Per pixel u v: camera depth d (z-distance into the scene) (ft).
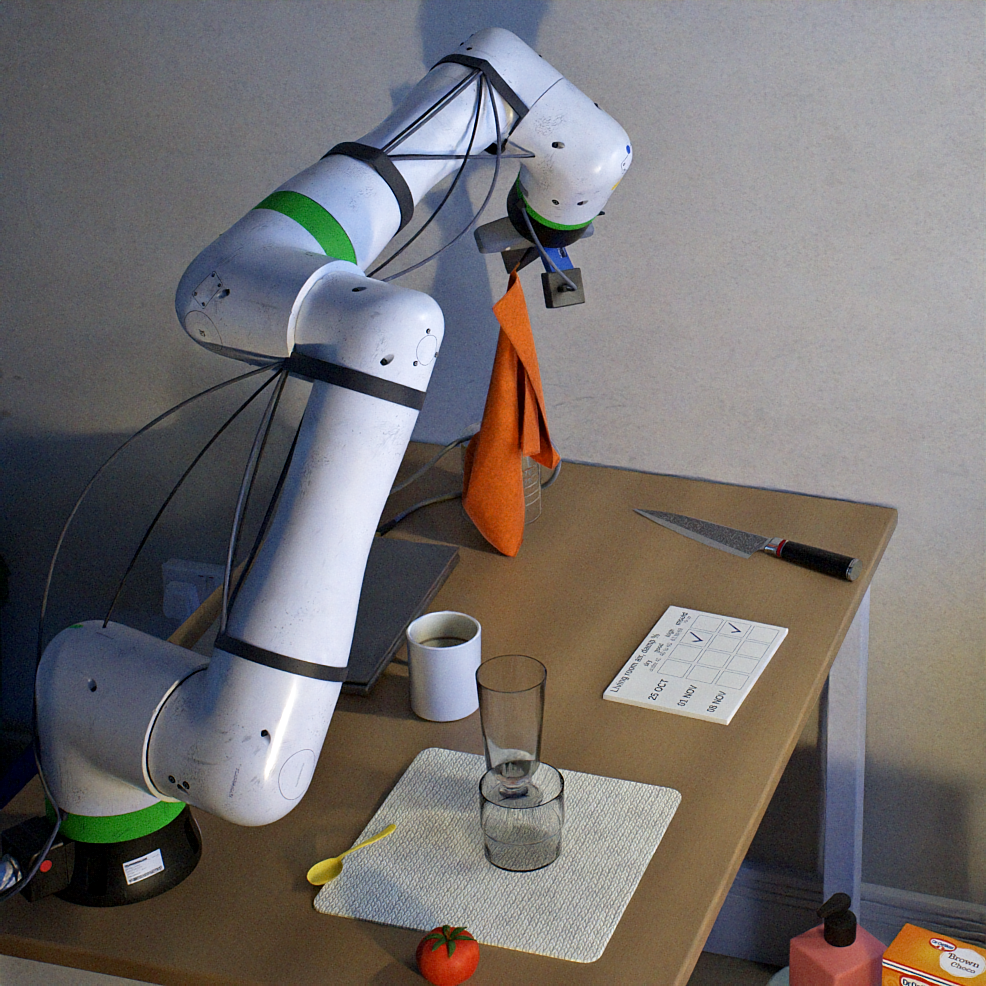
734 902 11.373
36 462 11.717
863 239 10.116
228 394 11.276
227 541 11.563
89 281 11.277
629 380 10.657
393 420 7.599
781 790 11.162
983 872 11.004
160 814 7.902
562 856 8.122
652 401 10.661
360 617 9.420
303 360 7.687
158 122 10.881
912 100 9.847
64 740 7.728
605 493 10.561
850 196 10.066
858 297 10.213
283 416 11.233
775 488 10.636
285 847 8.179
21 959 7.959
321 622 7.499
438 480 10.666
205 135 10.836
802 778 11.107
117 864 7.871
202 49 10.691
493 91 8.729
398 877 8.015
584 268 10.531
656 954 7.672
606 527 10.272
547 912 7.848
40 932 7.773
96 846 7.849
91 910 7.873
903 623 10.686
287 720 7.443
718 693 9.030
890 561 10.599
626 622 9.546
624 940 7.734
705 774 8.583
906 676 10.772
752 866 11.306
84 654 7.764
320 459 7.554
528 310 10.680
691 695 9.015
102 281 11.256
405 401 7.613
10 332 11.499
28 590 11.995
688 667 9.197
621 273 10.489
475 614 9.596
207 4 10.608
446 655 8.767
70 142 11.046
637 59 10.125
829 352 10.338
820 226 10.151
